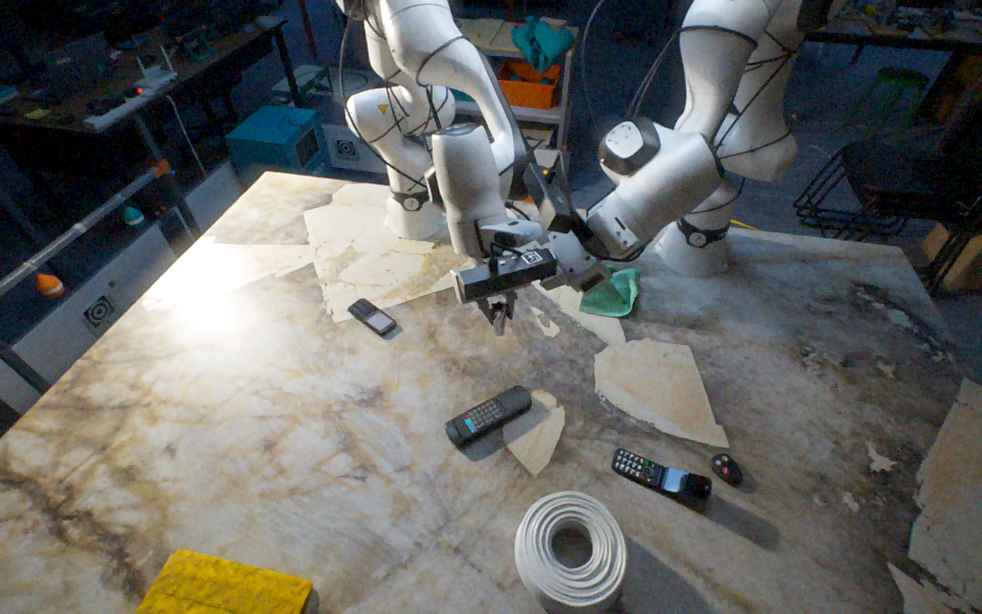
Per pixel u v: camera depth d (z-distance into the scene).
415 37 0.748
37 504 0.845
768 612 0.739
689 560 0.789
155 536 0.810
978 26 3.175
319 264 1.284
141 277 2.336
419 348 1.090
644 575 0.773
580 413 0.977
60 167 2.419
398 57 0.775
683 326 1.140
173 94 2.475
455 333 1.121
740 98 0.961
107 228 2.826
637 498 0.858
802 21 0.772
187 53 2.671
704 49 0.716
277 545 0.801
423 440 0.934
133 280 2.296
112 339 1.103
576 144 3.548
